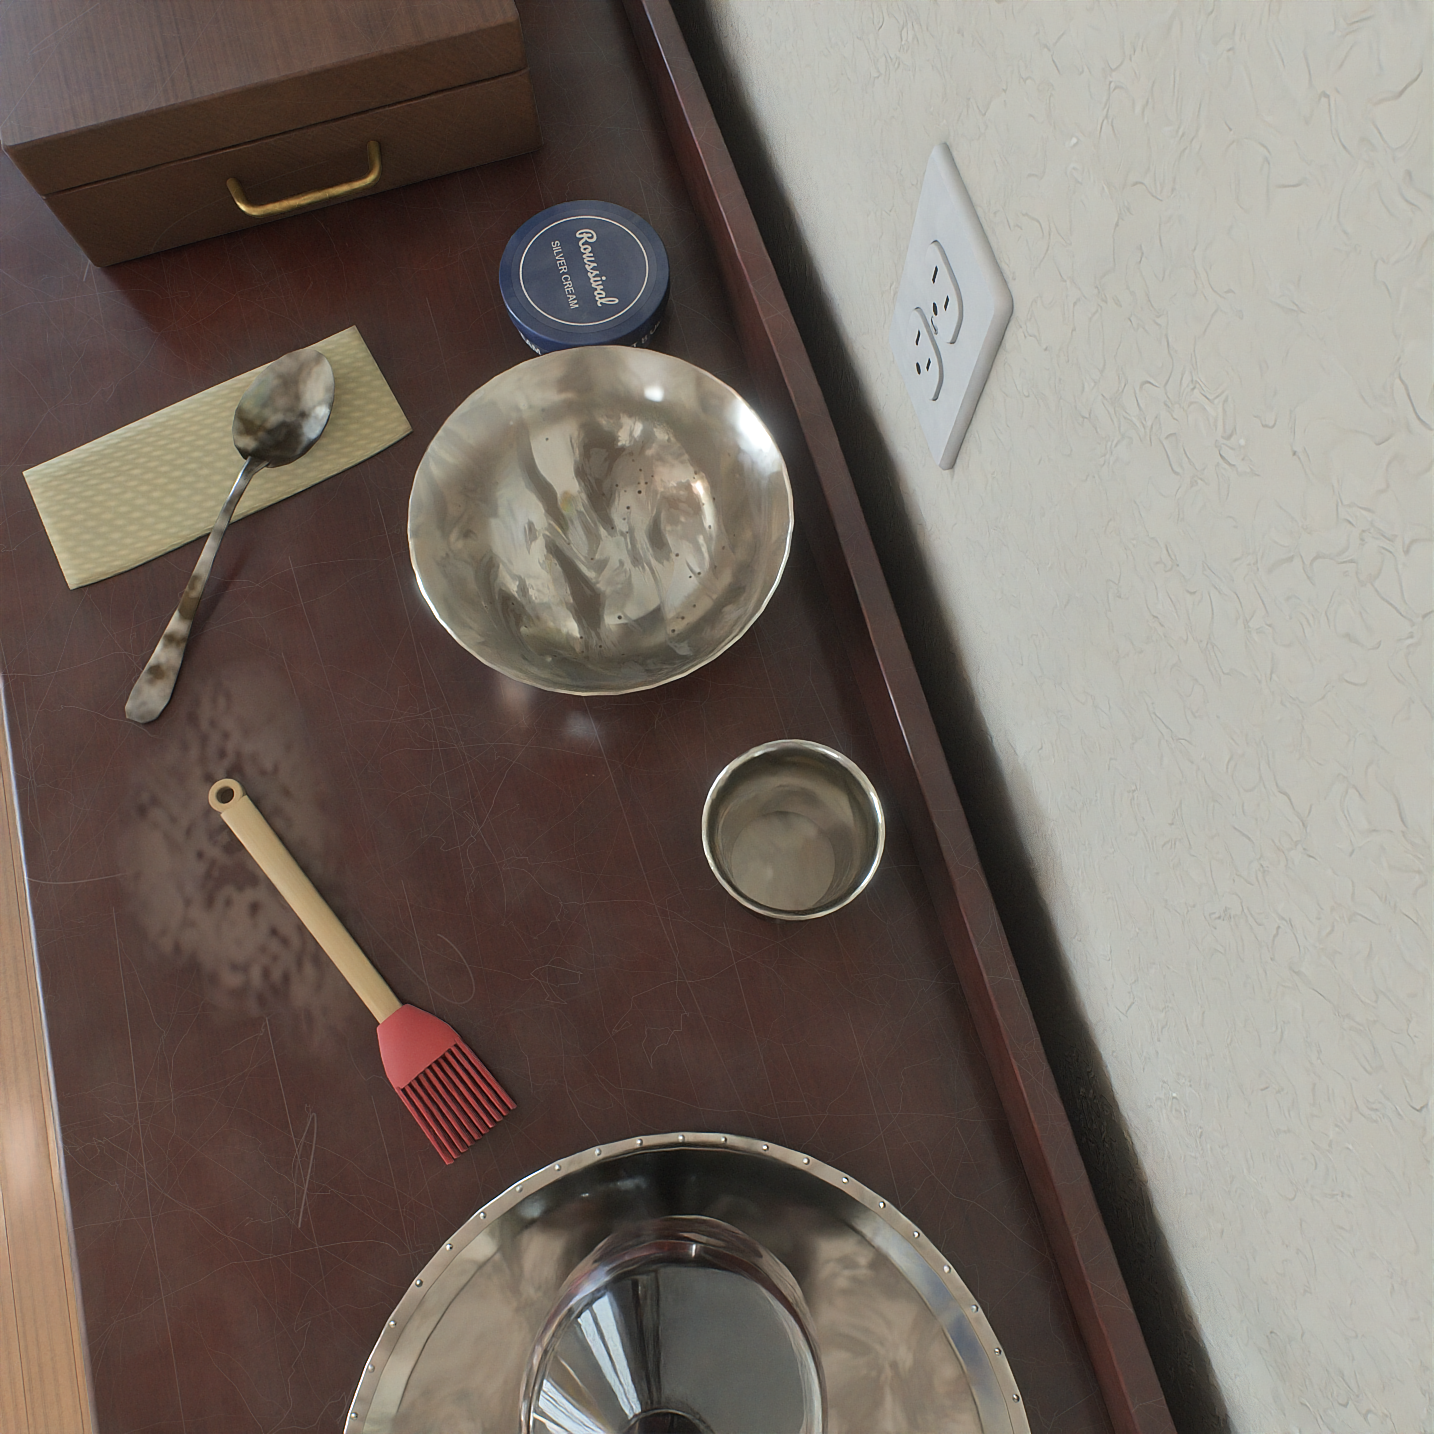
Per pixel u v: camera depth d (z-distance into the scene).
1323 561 0.264
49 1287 1.313
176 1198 0.539
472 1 0.615
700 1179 0.536
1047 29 0.318
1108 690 0.399
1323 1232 0.355
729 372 0.662
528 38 0.729
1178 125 0.272
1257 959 0.348
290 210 0.650
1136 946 0.439
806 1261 0.529
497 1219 0.524
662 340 0.668
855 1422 0.511
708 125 0.636
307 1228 0.535
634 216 0.655
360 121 0.640
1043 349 0.375
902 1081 0.553
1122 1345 0.482
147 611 0.621
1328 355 0.244
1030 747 0.494
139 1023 0.561
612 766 0.597
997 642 0.498
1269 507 0.279
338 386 0.657
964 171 0.397
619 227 0.652
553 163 0.702
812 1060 0.556
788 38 0.551
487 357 0.665
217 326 0.670
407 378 0.661
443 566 0.559
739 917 0.575
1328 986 0.313
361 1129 0.547
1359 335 0.233
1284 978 0.335
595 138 0.708
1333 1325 0.365
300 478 0.641
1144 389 0.321
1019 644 0.472
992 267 0.391
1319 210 0.234
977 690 0.544
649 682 0.528
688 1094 0.552
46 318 0.672
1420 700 0.245
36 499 0.637
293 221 0.691
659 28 0.663
